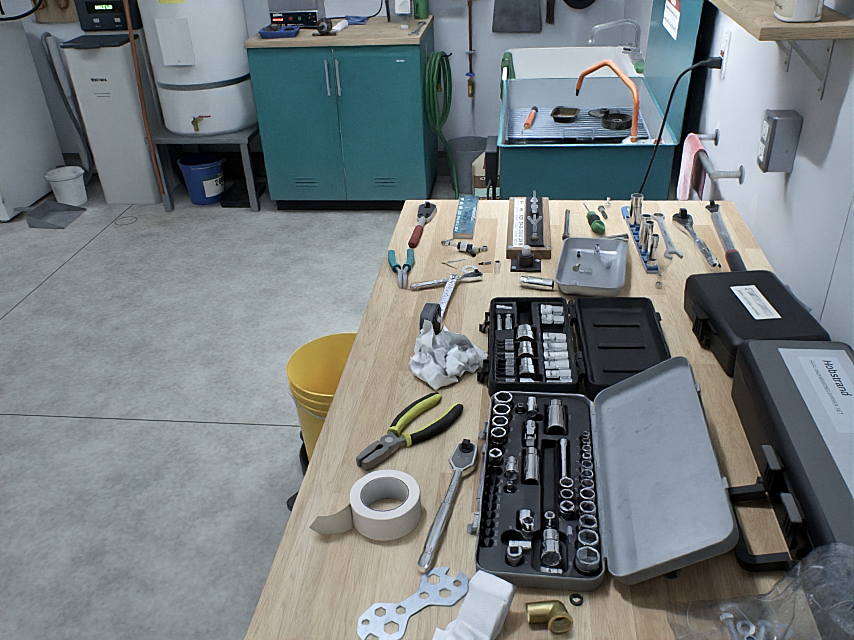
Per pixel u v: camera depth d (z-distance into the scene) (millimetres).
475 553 856
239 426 2553
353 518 924
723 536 792
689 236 1568
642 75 2911
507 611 797
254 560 2053
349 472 1015
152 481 2340
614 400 1089
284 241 3813
